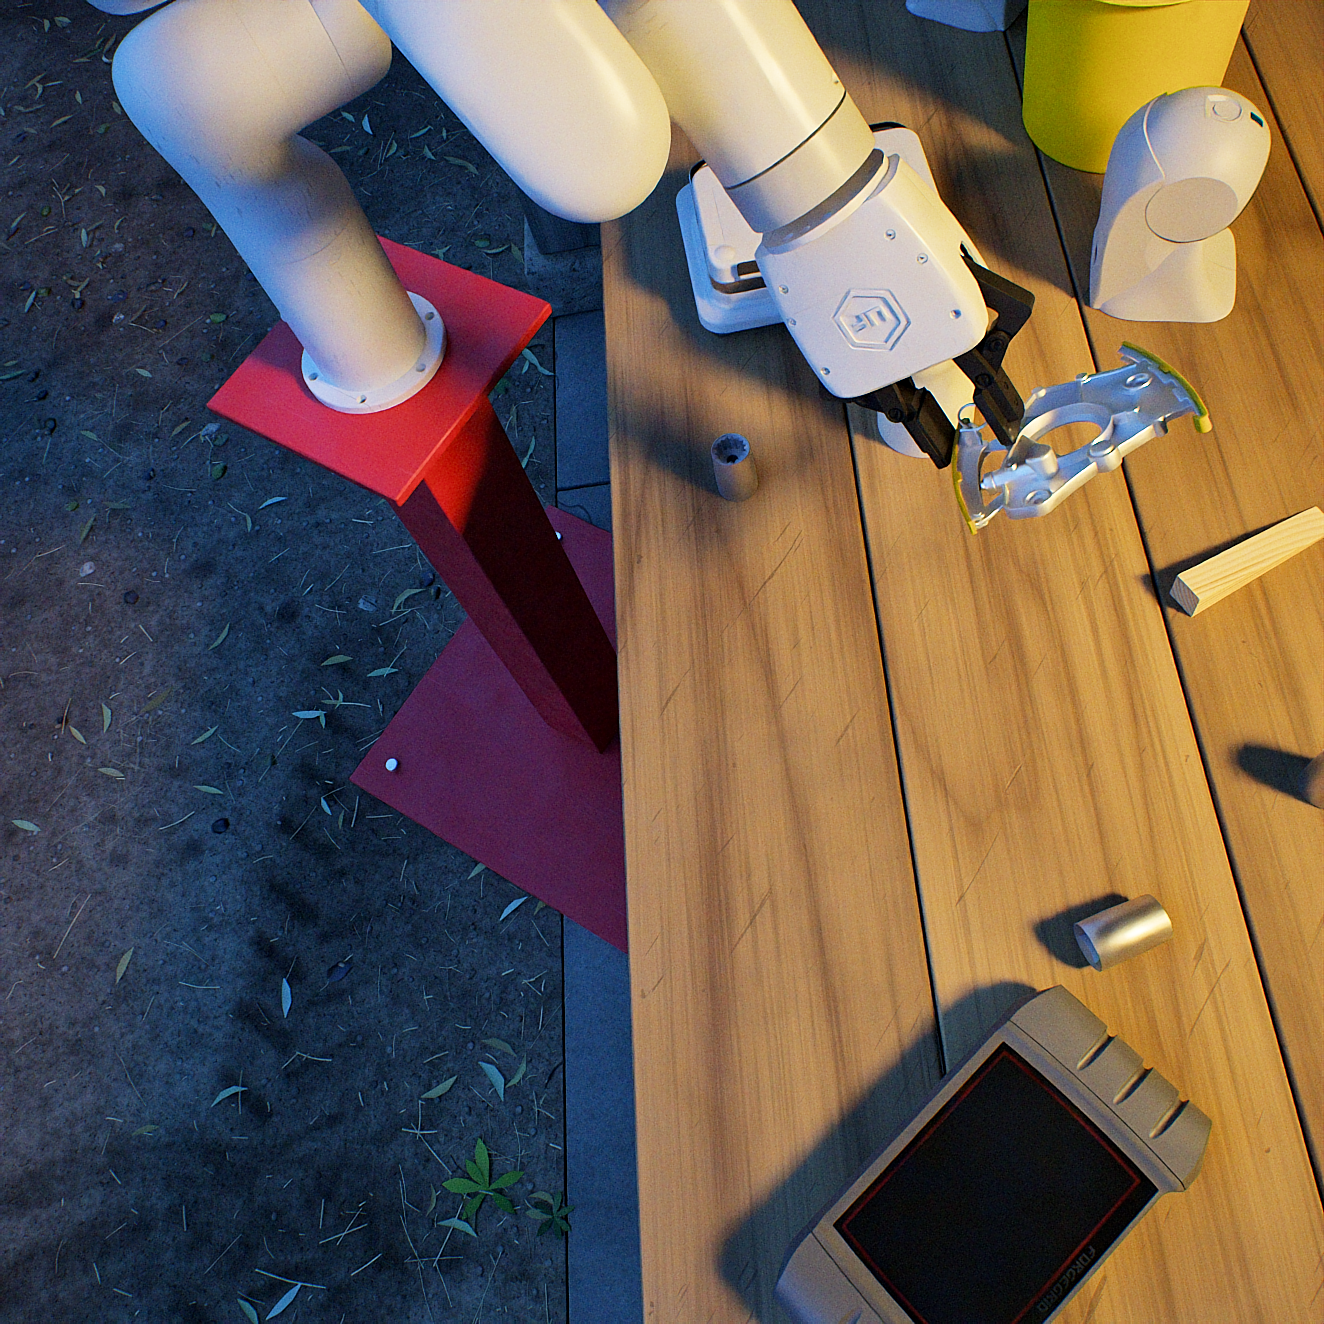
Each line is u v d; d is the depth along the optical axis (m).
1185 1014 0.674
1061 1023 0.648
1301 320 0.860
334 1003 1.592
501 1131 1.483
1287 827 0.709
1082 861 0.720
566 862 1.607
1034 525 0.825
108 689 1.875
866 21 1.074
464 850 1.640
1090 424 0.852
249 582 1.920
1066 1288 0.596
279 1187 1.500
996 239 0.940
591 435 1.928
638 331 0.962
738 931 0.738
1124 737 0.749
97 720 1.853
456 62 0.479
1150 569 0.803
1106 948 0.669
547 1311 1.386
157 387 2.147
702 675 0.819
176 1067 1.590
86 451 2.109
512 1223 1.435
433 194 2.240
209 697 1.837
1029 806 0.740
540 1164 1.458
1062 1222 0.608
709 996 0.724
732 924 0.741
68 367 2.209
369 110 2.377
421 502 1.106
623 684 0.826
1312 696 0.740
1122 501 0.821
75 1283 1.493
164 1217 1.509
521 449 1.943
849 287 0.609
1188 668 0.762
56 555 2.014
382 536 1.914
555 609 1.358
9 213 2.433
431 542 1.207
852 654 0.806
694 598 0.846
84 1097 1.595
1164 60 0.845
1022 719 0.766
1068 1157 0.621
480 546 1.166
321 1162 1.504
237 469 2.029
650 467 0.902
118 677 1.882
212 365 2.146
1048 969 0.697
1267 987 0.675
